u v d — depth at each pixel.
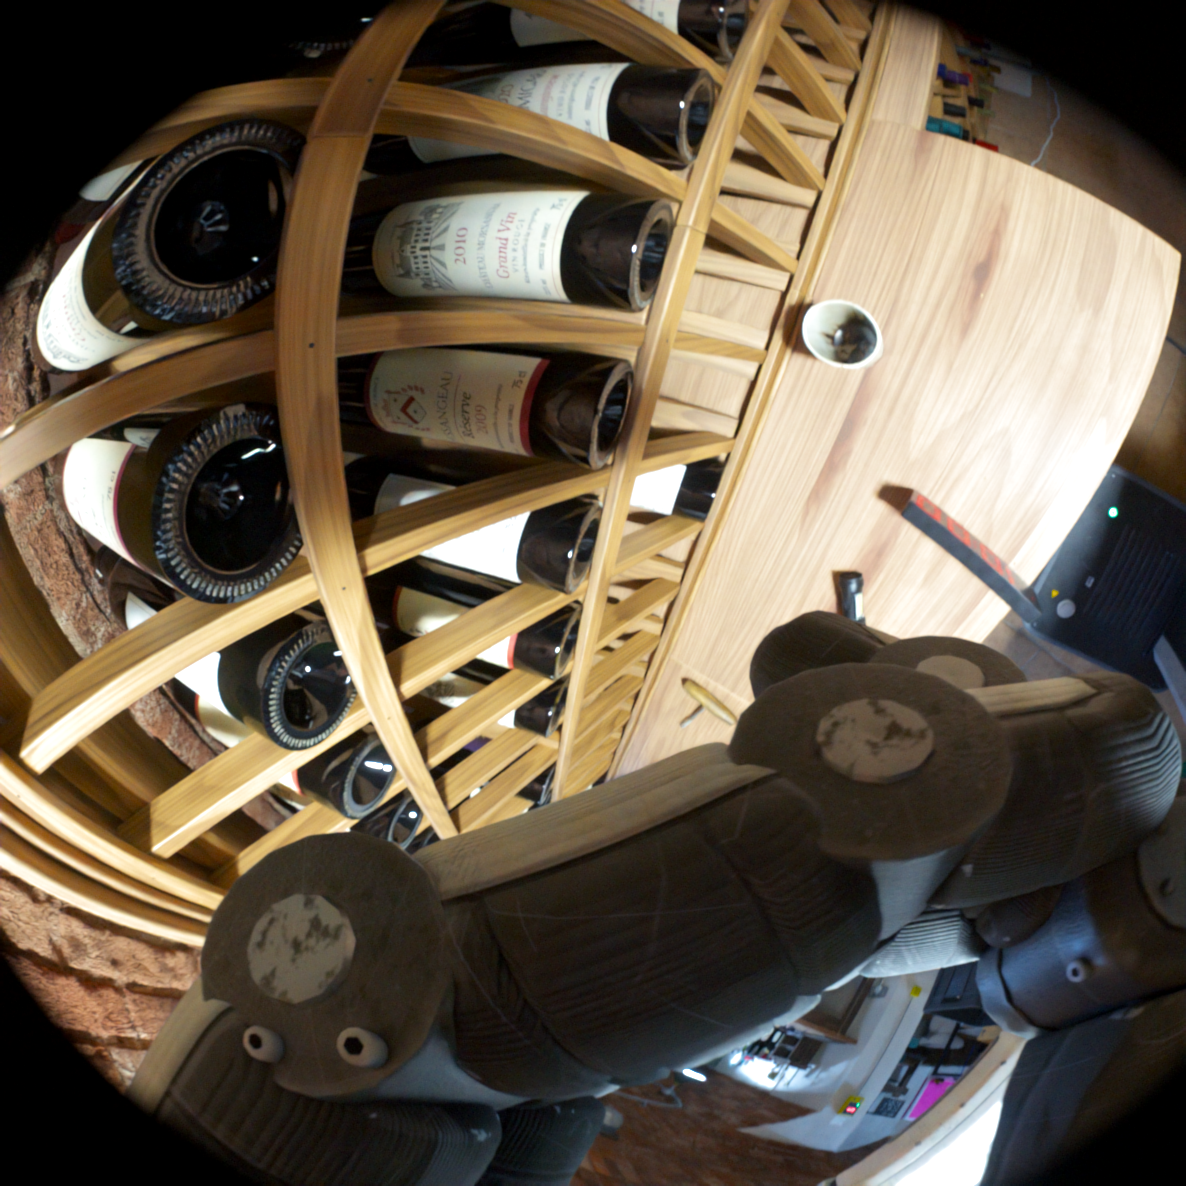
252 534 0.120
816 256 0.269
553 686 0.418
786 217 0.261
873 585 0.427
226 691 0.138
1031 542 0.304
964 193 0.153
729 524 0.492
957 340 0.255
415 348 0.202
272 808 0.528
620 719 0.750
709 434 0.406
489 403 0.207
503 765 0.431
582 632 0.387
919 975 1.842
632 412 0.248
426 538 0.192
